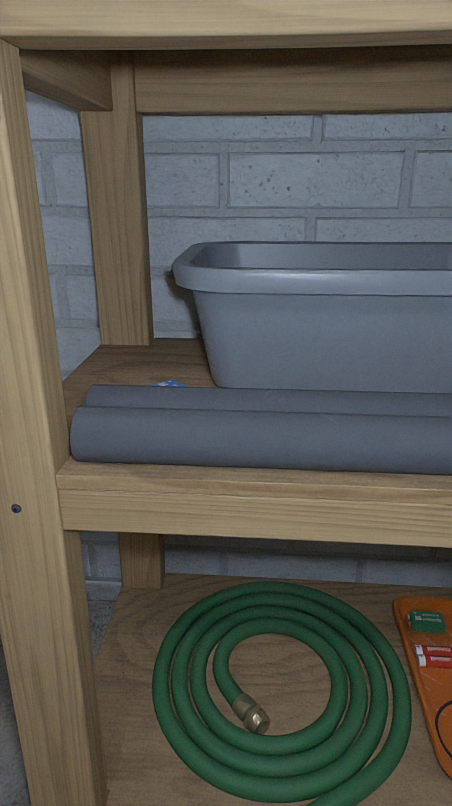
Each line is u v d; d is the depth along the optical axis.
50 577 0.433
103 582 0.959
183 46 0.313
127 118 0.613
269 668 0.724
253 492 0.390
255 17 0.284
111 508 0.405
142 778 0.595
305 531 0.401
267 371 0.520
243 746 0.611
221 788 0.575
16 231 0.332
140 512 0.405
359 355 0.504
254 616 0.788
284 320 0.490
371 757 0.617
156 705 0.655
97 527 0.412
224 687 0.675
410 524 0.392
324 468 0.392
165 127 0.676
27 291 0.346
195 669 0.698
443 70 0.577
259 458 0.388
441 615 0.786
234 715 0.662
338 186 0.687
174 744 0.612
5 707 0.786
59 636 0.456
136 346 0.705
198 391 0.438
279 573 0.921
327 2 0.279
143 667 0.725
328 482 0.387
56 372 0.395
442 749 0.597
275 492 0.389
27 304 0.349
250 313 0.489
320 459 0.384
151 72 0.595
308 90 0.591
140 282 0.681
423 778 0.597
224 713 0.664
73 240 0.735
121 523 0.410
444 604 0.803
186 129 0.675
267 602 0.815
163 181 0.699
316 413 0.397
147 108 0.609
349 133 0.664
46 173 0.710
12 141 0.320
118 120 0.614
